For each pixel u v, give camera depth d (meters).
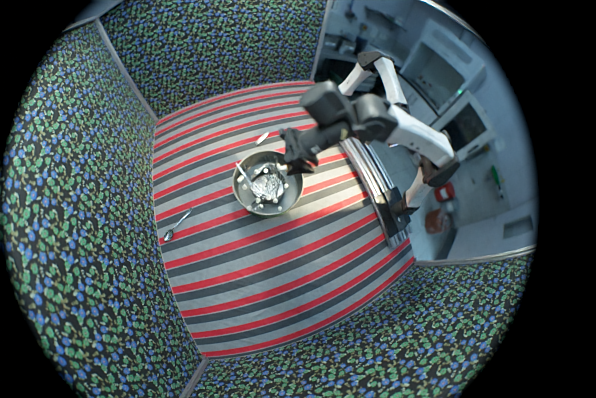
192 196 0.592
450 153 0.148
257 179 0.616
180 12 0.204
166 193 0.593
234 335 0.443
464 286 0.154
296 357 0.345
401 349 0.170
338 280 0.513
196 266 0.516
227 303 0.482
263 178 0.571
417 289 0.351
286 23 0.412
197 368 0.316
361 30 0.940
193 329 0.438
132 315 0.235
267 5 0.291
